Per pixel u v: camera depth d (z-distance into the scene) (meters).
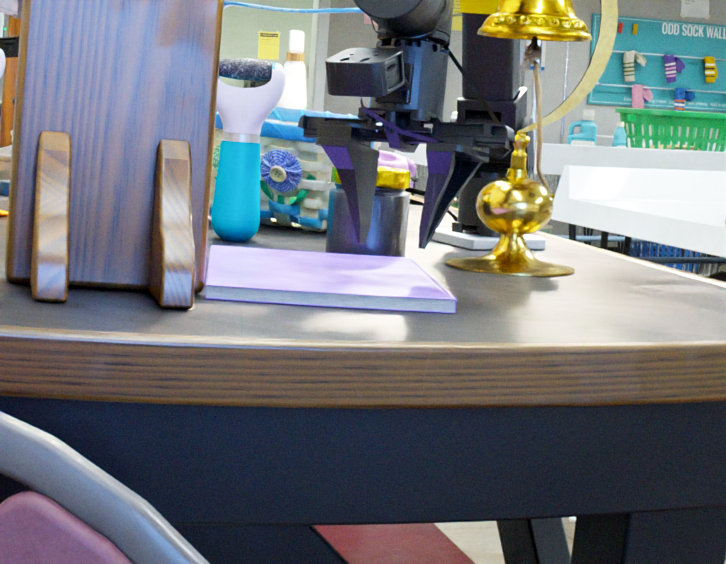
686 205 3.273
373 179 1.061
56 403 0.776
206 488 0.793
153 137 0.903
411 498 0.820
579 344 0.797
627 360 0.797
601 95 9.548
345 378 0.758
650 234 2.919
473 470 0.830
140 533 0.463
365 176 1.049
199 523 0.791
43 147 0.872
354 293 0.901
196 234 0.906
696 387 0.807
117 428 0.783
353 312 0.882
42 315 0.778
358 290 0.916
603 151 6.306
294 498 0.804
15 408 0.771
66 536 0.456
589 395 0.790
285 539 0.841
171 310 0.838
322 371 0.756
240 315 0.839
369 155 1.061
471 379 0.775
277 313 0.858
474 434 0.831
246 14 13.874
